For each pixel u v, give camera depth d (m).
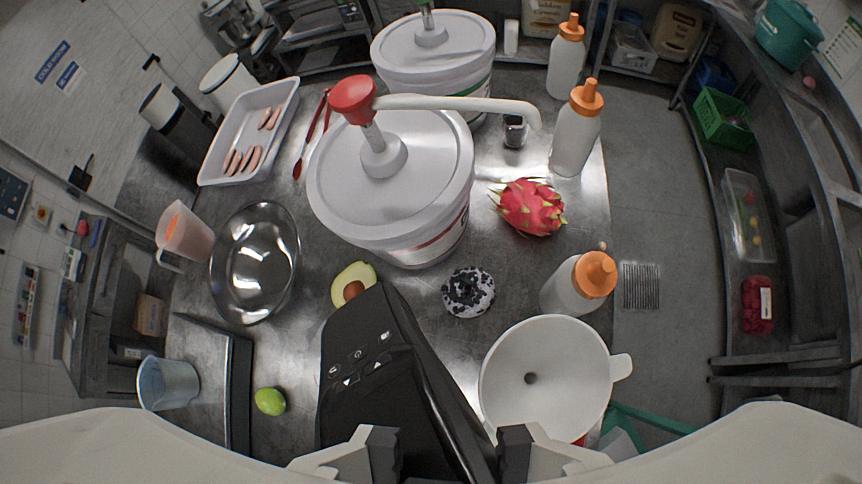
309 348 0.483
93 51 0.618
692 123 1.295
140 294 1.237
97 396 0.621
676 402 1.013
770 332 0.824
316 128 0.659
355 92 0.248
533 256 0.485
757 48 0.622
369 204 0.341
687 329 1.128
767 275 0.925
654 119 1.559
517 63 1.849
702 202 1.327
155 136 1.365
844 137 0.395
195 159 1.515
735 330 0.895
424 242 0.375
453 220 0.380
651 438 0.978
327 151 0.380
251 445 0.423
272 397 0.415
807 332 0.448
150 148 1.342
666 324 1.164
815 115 0.515
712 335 1.079
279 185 0.616
